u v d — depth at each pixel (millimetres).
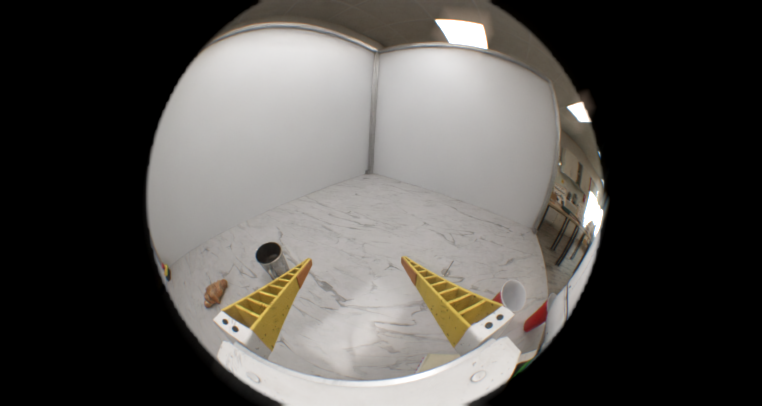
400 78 731
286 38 254
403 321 242
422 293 90
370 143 1041
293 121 559
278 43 248
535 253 335
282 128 529
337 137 807
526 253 358
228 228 418
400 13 511
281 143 555
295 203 678
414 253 444
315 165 756
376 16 614
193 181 218
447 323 51
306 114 596
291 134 579
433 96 672
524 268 295
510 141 494
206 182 286
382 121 942
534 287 193
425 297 84
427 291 82
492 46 503
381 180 1014
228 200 404
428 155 841
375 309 273
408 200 771
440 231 545
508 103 407
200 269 169
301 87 502
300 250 419
